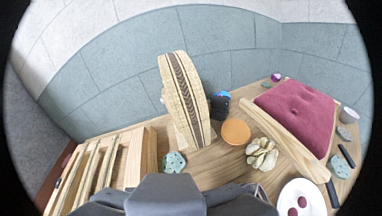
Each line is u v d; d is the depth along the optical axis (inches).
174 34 9.69
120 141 7.83
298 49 10.04
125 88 11.54
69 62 5.68
